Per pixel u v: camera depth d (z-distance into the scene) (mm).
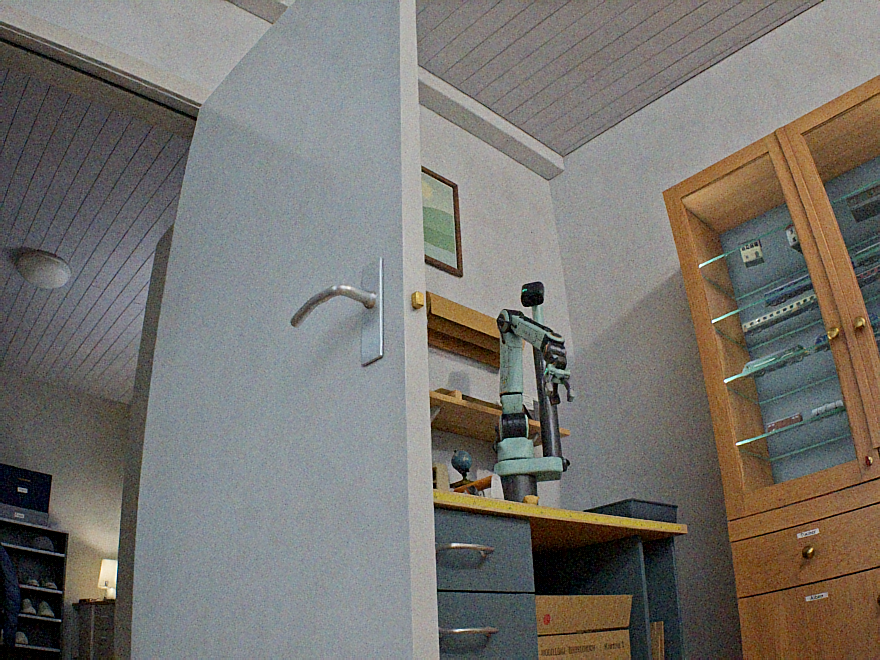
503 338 1929
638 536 1754
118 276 3546
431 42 2506
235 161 1540
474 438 2236
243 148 1527
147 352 2220
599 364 2692
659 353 2490
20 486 4199
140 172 2798
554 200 3123
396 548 790
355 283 1008
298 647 873
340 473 909
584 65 2621
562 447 2540
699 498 2203
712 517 2145
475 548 1251
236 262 1357
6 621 3629
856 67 2077
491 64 2618
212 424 1239
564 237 3016
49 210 2969
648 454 2410
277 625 922
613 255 2779
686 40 2476
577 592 1842
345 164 1136
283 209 1263
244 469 1104
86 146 2609
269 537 996
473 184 2752
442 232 2494
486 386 2371
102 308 3853
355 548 844
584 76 2676
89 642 3808
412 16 1192
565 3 2336
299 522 948
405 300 913
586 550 1863
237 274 1336
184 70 1947
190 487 1244
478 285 2538
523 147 2967
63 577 4158
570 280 2925
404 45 1135
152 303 2324
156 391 1511
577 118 2905
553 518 1468
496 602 1298
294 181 1264
